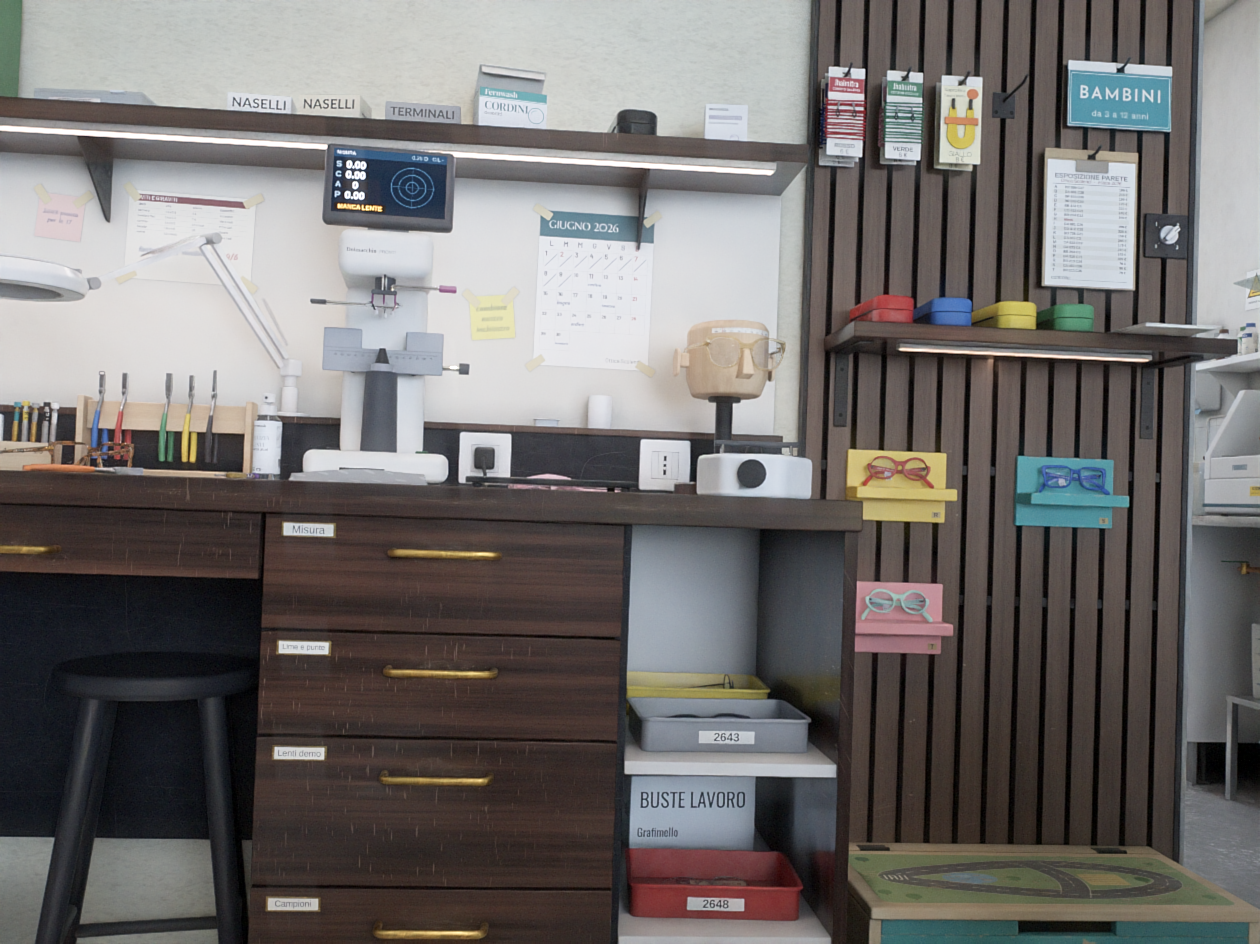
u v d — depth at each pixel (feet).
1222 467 12.588
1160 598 7.039
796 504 4.978
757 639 6.877
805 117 7.026
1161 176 7.092
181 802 6.566
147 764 6.556
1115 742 6.999
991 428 7.048
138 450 6.395
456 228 6.813
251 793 6.597
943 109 6.763
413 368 5.887
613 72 6.940
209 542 4.847
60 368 6.622
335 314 6.749
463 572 4.927
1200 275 16.543
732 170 6.315
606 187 6.887
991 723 6.941
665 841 6.176
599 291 6.868
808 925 5.176
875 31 6.970
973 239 7.017
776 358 6.983
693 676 6.603
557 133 6.182
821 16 6.946
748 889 5.202
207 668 5.670
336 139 6.116
